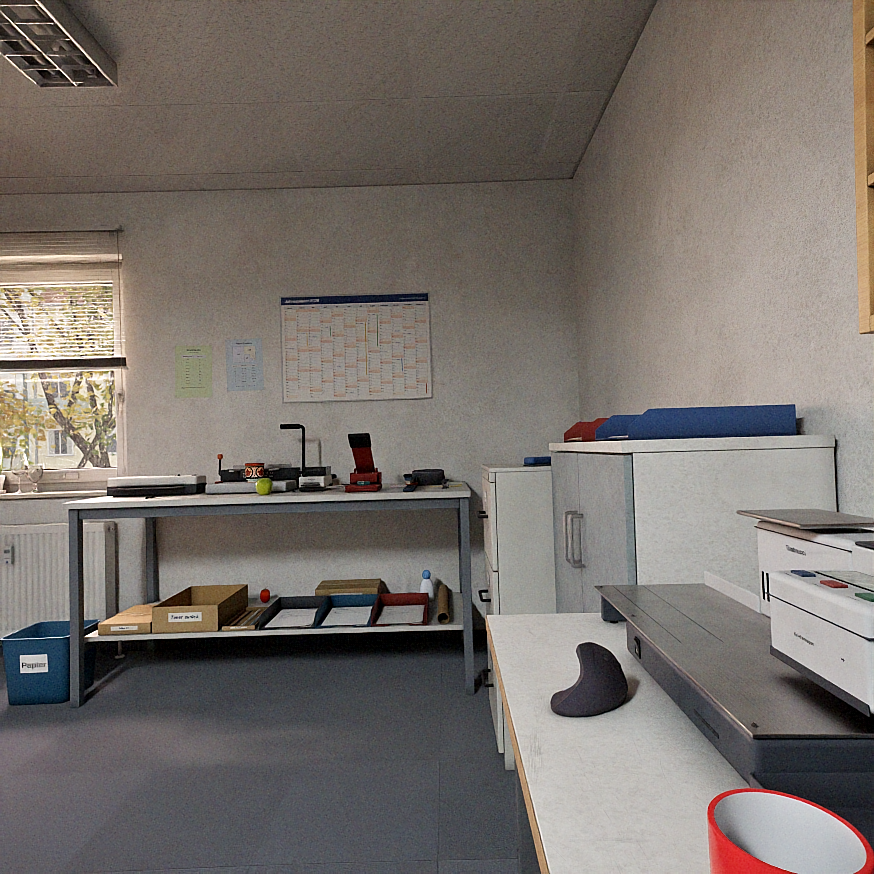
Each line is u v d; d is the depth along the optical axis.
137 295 3.386
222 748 2.217
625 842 0.475
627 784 0.553
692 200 1.794
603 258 2.771
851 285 1.119
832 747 0.516
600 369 2.874
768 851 0.379
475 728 2.303
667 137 1.978
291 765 2.080
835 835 0.355
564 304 3.357
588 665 0.705
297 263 3.378
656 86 2.068
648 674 0.808
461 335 3.361
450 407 3.356
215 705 2.592
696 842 0.474
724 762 0.588
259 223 3.384
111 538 3.290
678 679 0.677
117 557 3.366
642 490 1.160
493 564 2.016
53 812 1.872
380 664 3.008
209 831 1.742
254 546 3.358
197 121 2.694
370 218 3.377
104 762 2.156
